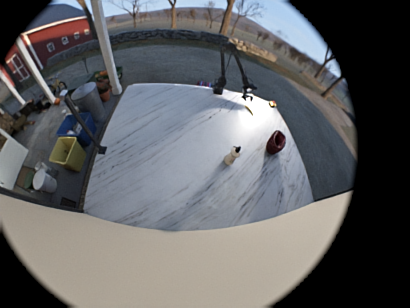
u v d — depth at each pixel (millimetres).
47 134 1749
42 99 2481
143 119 941
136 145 817
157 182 692
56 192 1198
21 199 187
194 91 1164
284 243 120
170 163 755
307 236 99
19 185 1108
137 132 874
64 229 167
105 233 266
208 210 607
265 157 782
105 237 226
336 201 206
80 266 72
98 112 1788
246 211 587
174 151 799
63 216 278
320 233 81
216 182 693
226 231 425
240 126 935
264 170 725
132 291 58
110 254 135
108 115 1954
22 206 148
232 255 146
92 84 1500
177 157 777
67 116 1527
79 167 1368
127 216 581
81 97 1358
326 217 127
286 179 676
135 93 1134
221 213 594
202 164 754
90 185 656
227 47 718
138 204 621
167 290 66
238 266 100
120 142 828
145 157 773
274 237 175
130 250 178
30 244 56
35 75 1427
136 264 120
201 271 106
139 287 66
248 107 1053
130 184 679
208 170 734
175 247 235
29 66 1184
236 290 52
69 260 73
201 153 795
